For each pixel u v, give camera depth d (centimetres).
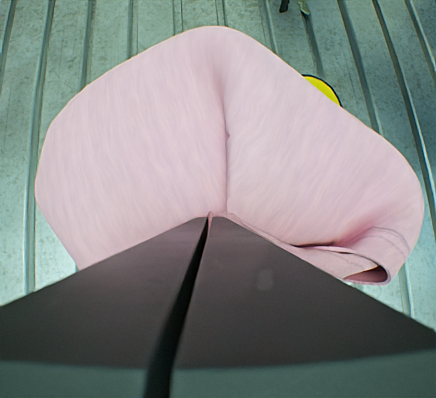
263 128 10.9
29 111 20.8
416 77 23.1
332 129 12.6
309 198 12.6
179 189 13.2
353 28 23.8
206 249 5.3
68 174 13.2
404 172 13.3
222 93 12.4
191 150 13.5
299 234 13.3
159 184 13.1
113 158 12.9
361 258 11.9
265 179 11.4
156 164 13.2
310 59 22.8
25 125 20.6
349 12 24.2
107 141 13.0
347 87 22.5
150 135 13.4
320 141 12.4
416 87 22.9
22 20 22.5
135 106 13.2
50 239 19.0
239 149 11.1
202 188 13.2
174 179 13.3
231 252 5.0
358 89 22.5
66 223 13.1
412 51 23.7
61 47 22.1
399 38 23.9
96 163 12.9
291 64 22.6
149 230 13.0
